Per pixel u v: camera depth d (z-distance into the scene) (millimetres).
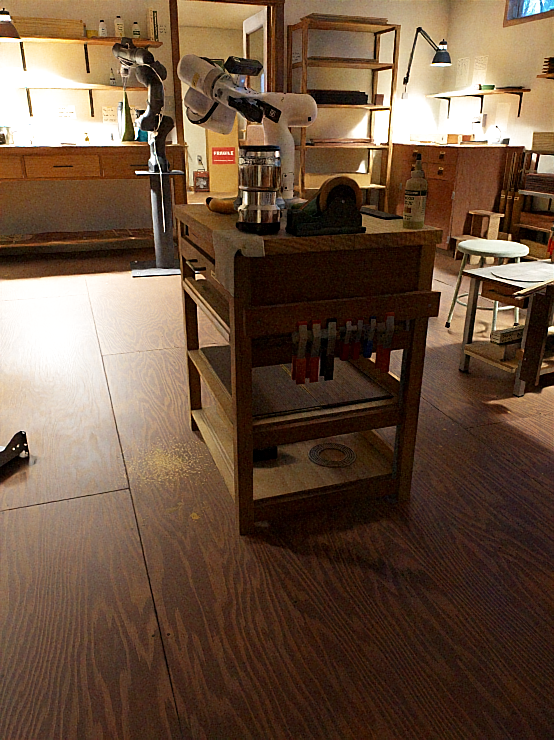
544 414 2333
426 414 2326
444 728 1109
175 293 3997
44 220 5155
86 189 5177
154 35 4779
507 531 1653
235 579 1472
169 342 3088
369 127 5816
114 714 1132
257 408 1618
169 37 4970
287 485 1707
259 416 1584
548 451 2064
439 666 1237
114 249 5418
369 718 1127
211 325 3356
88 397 2456
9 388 2537
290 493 1674
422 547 1588
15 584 1452
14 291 4024
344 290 1479
